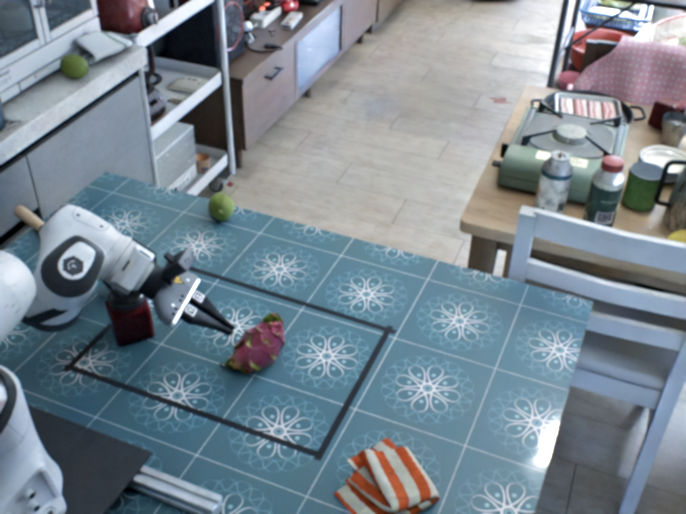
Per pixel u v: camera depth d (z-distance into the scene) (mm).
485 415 1397
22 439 1106
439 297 1647
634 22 4415
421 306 1623
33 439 1138
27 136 1909
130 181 1965
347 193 3287
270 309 1603
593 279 1726
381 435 1356
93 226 1350
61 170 2091
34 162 1985
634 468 2019
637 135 2228
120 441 1286
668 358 1901
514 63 4356
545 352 1526
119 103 2260
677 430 2332
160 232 1800
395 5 4934
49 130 1978
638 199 1910
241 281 1671
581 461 2234
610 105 2319
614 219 1796
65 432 1298
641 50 2370
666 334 1749
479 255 1946
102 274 1360
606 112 2282
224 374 1459
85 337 1526
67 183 2128
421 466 1307
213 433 1350
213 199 1810
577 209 1926
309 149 3562
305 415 1387
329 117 3807
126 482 1224
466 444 1346
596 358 1900
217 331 1549
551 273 1757
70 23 2127
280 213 3159
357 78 4155
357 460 1312
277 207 3192
